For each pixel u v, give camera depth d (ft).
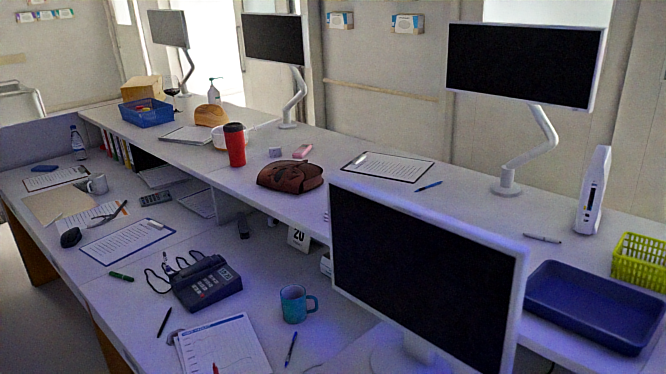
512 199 5.167
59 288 9.902
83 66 24.074
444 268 2.990
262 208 5.369
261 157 6.718
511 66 4.671
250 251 5.987
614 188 8.848
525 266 2.577
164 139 7.600
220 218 6.603
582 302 3.553
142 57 22.436
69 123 9.657
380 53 12.243
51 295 9.691
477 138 10.829
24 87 16.693
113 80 25.294
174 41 9.600
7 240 11.889
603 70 8.471
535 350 3.255
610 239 4.342
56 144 9.594
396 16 11.197
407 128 12.412
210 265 5.330
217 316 4.873
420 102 11.829
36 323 8.904
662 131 7.974
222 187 5.931
